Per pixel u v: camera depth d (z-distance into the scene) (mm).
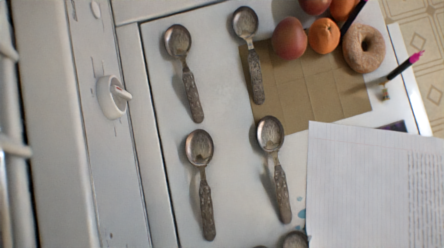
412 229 675
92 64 593
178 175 677
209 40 727
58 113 515
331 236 668
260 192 678
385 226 673
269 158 690
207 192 653
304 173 688
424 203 684
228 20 736
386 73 731
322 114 709
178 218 663
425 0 1804
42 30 536
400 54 740
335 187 682
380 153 698
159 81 707
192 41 725
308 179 685
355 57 705
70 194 496
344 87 721
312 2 690
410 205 682
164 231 658
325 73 725
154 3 735
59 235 486
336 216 674
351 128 705
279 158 691
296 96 713
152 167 677
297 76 721
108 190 548
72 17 567
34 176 499
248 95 710
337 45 736
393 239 670
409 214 679
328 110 711
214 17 736
